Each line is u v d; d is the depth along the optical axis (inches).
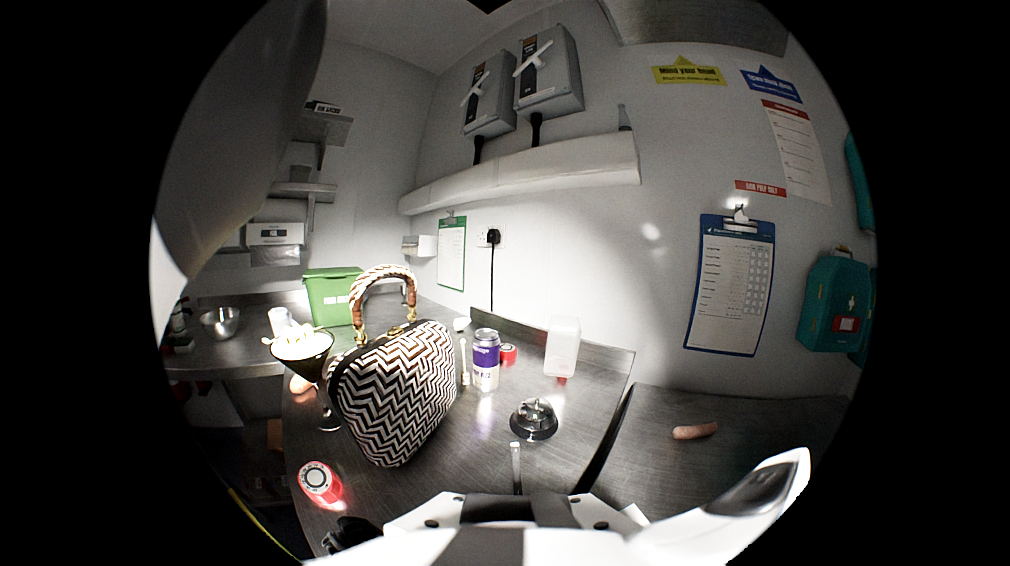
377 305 34.17
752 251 10.20
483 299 32.07
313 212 26.36
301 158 23.56
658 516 3.09
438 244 39.03
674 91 12.61
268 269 21.41
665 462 6.71
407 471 6.26
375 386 5.72
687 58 9.67
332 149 28.84
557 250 23.87
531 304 26.48
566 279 23.31
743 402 8.27
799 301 6.05
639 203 17.69
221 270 11.07
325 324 20.47
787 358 6.25
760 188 8.89
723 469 3.67
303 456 3.76
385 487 4.75
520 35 24.27
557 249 23.86
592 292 21.41
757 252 9.81
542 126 23.86
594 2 13.46
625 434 10.29
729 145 10.33
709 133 11.51
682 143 13.77
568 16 17.42
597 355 18.95
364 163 35.86
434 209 40.28
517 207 27.19
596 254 20.97
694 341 14.07
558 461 8.08
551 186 22.32
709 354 13.12
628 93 16.13
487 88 23.94
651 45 11.93
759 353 9.13
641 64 13.89
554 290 24.34
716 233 12.68
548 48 16.91
